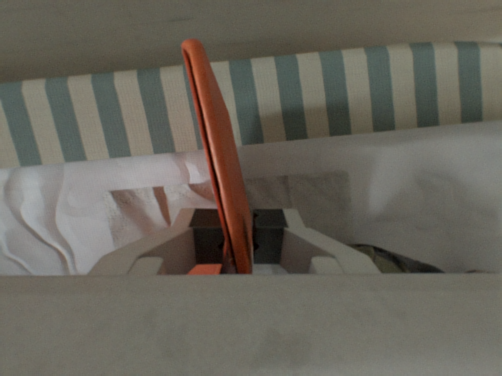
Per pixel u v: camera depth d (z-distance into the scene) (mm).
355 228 186
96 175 176
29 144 175
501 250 191
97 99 172
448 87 177
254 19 283
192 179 178
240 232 72
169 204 179
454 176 182
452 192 184
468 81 177
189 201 179
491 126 178
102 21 260
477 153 180
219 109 86
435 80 176
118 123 175
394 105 178
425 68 175
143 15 257
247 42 333
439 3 289
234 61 174
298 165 179
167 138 177
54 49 303
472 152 180
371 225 186
